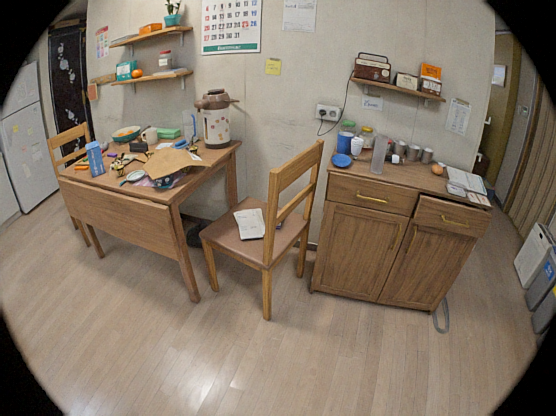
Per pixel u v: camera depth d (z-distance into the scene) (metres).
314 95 1.292
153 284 1.517
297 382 1.063
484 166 2.669
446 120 1.114
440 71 0.932
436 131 1.167
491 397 0.772
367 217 1.125
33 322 1.042
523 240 1.904
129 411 0.812
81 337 1.088
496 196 2.561
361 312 1.410
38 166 2.059
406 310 1.399
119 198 1.044
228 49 1.265
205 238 1.265
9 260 1.417
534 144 1.734
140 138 1.538
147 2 1.171
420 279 1.214
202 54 1.317
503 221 2.196
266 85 1.336
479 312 1.300
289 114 1.391
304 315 1.402
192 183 1.127
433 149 1.223
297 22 1.090
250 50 1.240
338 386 1.036
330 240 1.261
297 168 1.012
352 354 1.185
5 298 1.088
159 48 1.358
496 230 2.058
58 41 1.739
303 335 1.293
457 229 0.954
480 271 1.614
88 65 1.559
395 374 1.057
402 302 1.328
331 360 1.162
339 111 1.263
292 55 1.203
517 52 1.618
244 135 1.542
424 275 1.194
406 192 1.004
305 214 1.373
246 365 1.134
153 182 1.093
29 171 1.935
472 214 0.895
